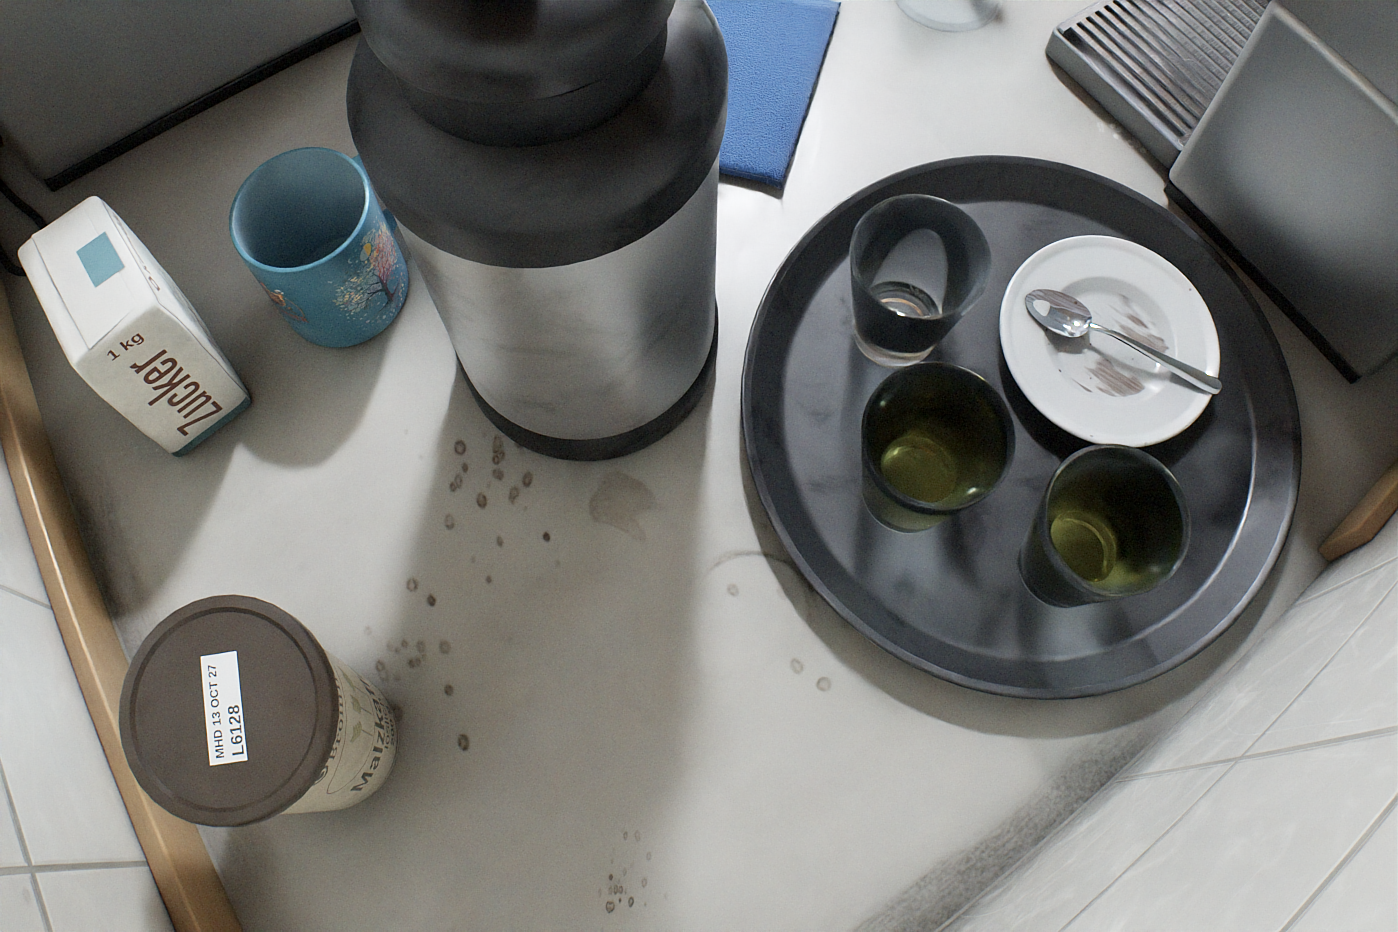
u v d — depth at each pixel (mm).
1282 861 260
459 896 467
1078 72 761
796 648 545
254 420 614
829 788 503
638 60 383
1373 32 500
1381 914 199
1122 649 536
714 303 590
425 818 489
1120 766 504
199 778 370
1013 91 766
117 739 458
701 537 581
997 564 568
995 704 527
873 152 733
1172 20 768
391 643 542
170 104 716
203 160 724
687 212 444
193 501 582
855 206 685
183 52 692
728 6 795
